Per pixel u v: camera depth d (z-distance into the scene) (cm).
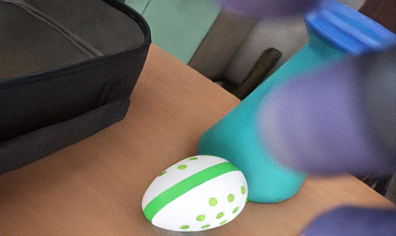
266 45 249.3
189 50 211.0
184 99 36.1
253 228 26.2
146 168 27.0
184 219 21.1
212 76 257.6
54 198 21.9
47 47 32.5
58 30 35.4
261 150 26.4
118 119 26.0
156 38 218.0
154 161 27.9
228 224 25.7
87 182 23.9
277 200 28.3
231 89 260.9
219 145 27.9
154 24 216.0
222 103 38.3
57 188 22.6
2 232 18.8
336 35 22.2
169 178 21.9
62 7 35.3
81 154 25.6
